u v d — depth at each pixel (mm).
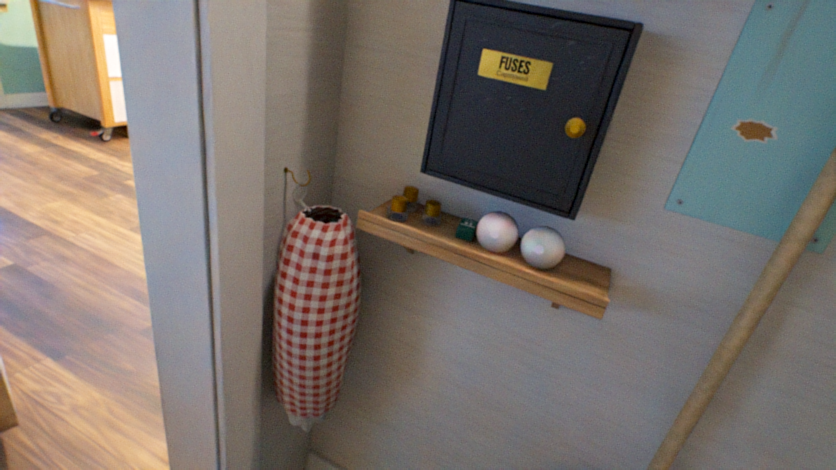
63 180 2350
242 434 769
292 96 628
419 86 672
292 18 580
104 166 2595
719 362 562
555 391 754
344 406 1000
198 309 624
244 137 550
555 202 554
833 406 583
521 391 783
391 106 702
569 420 761
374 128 728
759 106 505
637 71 548
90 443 1112
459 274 755
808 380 585
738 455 658
